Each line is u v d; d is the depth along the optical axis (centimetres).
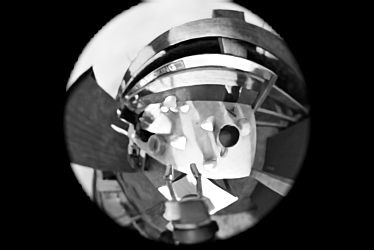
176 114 39.1
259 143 52.3
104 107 43.8
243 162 16.0
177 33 6.1
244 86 21.3
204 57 11.9
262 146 45.4
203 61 13.4
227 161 20.0
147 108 54.9
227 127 21.6
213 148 25.1
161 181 82.4
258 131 61.6
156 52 14.7
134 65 18.6
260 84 12.4
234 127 18.1
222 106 31.3
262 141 49.2
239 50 6.9
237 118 25.9
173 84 36.4
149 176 92.9
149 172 98.2
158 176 89.6
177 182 24.3
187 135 31.6
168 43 10.9
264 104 65.5
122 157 83.0
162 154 31.4
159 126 40.0
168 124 38.1
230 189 16.2
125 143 106.1
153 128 38.9
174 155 29.3
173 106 32.3
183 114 37.4
